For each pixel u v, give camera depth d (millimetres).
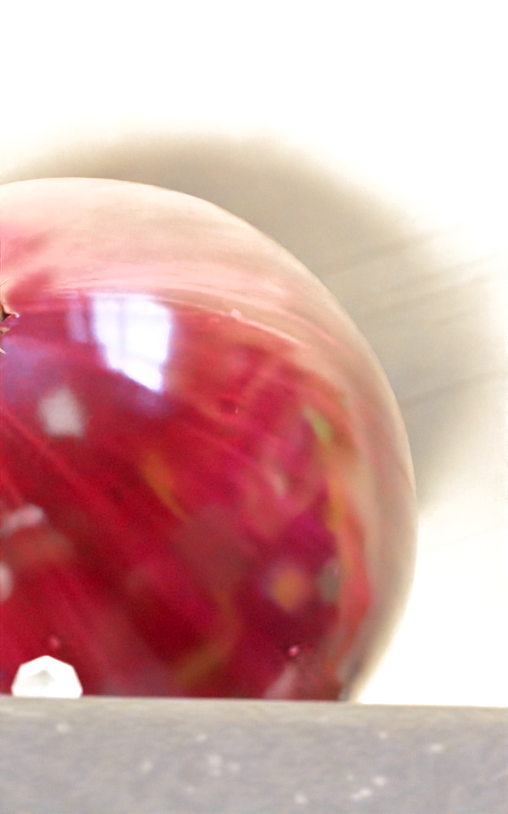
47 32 231
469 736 77
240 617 190
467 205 243
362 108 238
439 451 252
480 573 257
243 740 76
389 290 245
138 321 190
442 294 246
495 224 244
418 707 78
